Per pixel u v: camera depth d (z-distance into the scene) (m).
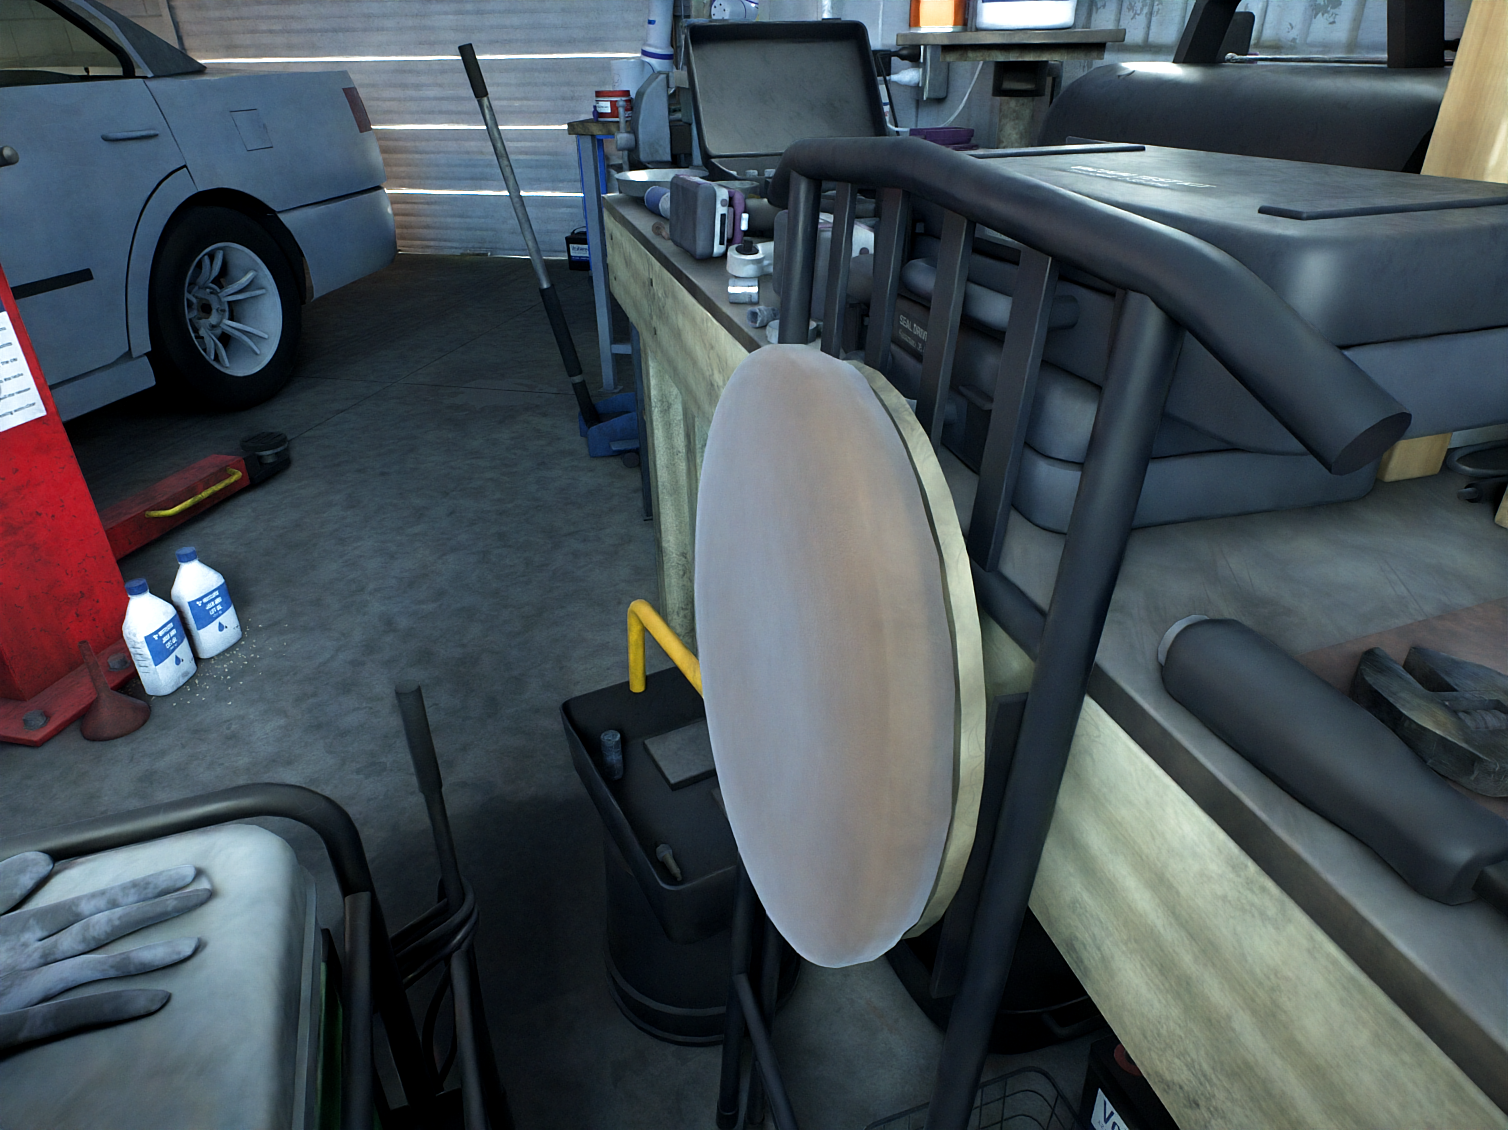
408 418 3.210
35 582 1.802
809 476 0.451
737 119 1.668
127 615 1.777
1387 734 0.295
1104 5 1.306
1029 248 0.385
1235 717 0.322
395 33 5.236
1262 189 0.433
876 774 0.413
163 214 2.845
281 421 3.203
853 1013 1.221
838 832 0.447
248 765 1.662
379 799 1.582
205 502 2.484
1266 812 0.308
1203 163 0.537
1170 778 0.352
